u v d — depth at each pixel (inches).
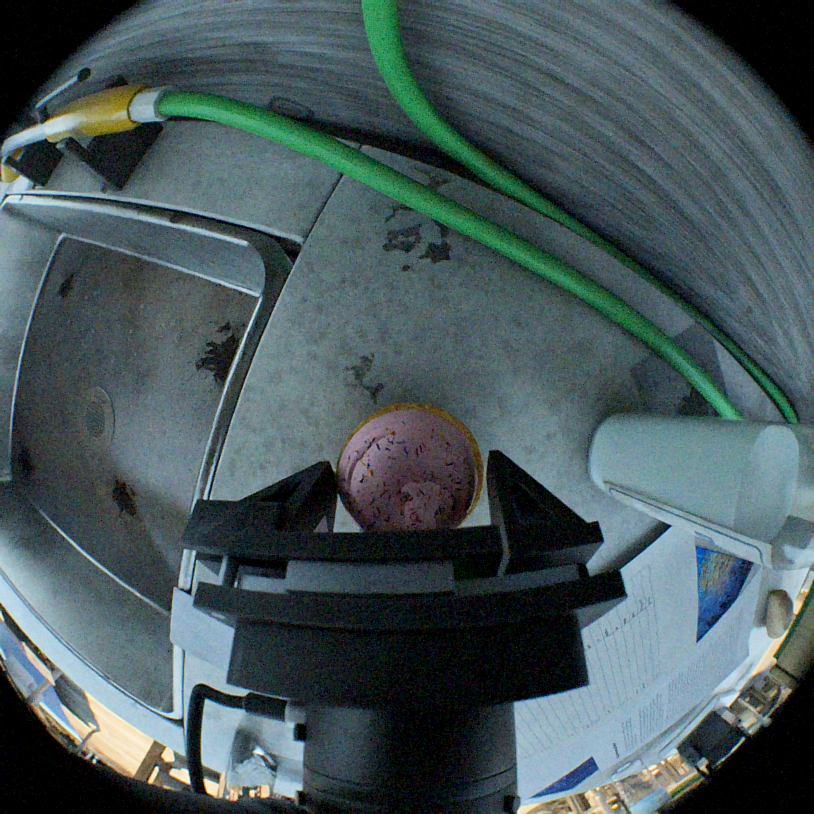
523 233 6.75
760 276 4.71
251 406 6.45
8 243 6.78
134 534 11.67
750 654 8.70
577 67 3.11
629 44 2.06
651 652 7.43
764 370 7.77
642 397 7.07
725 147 2.69
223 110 3.84
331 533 3.11
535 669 2.04
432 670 2.18
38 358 10.88
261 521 3.25
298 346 6.49
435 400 6.71
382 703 1.98
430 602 2.52
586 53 2.72
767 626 7.83
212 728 6.51
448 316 6.68
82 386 11.27
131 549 11.67
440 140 5.64
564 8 1.97
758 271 4.64
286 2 2.73
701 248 5.56
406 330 6.63
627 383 7.03
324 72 4.95
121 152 5.02
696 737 7.39
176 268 11.51
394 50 3.44
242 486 6.48
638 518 7.18
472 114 5.38
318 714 2.15
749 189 3.04
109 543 11.55
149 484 11.71
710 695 8.47
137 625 9.84
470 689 2.01
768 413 7.65
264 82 5.37
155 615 11.17
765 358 7.19
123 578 11.63
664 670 7.57
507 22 2.71
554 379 6.88
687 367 6.65
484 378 6.77
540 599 2.39
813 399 6.29
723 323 7.50
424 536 3.00
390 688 2.08
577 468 6.98
